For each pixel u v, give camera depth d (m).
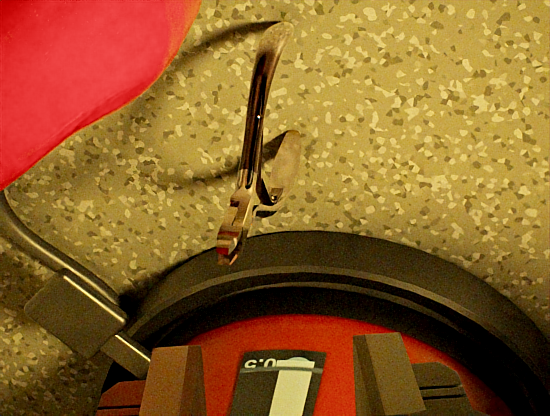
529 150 0.465
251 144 0.411
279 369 0.457
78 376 0.558
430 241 0.492
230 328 0.483
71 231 0.518
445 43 0.449
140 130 0.489
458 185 0.477
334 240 0.491
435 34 0.448
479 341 0.493
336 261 0.481
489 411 0.471
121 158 0.497
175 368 0.195
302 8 0.452
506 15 0.440
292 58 0.462
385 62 0.457
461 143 0.468
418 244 0.493
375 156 0.477
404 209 0.486
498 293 0.495
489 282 0.496
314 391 0.448
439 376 0.197
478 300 0.484
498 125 0.462
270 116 0.476
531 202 0.475
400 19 0.448
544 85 0.451
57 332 0.491
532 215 0.478
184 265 0.513
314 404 0.444
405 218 0.488
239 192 0.404
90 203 0.510
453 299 0.478
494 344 0.487
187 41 0.466
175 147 0.490
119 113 0.486
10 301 0.543
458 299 0.479
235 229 0.391
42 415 0.573
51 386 0.563
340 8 0.449
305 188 0.489
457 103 0.460
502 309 0.489
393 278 0.476
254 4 0.454
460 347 0.481
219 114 0.479
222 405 0.453
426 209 0.485
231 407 0.450
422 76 0.457
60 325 0.489
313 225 0.497
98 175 0.502
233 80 0.471
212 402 0.456
